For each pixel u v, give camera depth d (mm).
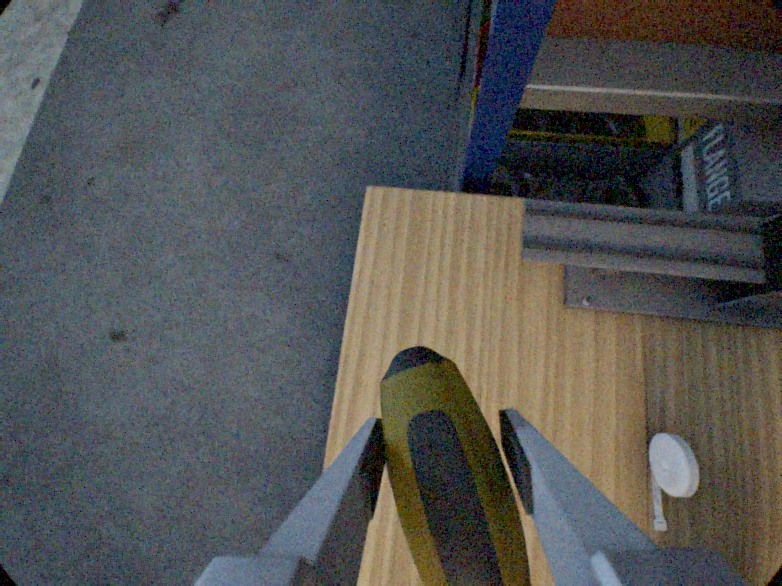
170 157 1547
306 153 1495
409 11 1620
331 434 379
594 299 376
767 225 315
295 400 1274
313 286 1363
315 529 66
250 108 1570
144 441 1284
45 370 1375
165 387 1322
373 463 100
